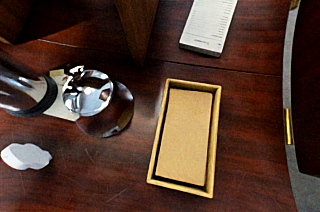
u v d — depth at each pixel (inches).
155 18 18.10
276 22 17.03
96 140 14.29
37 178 13.62
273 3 17.69
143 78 15.94
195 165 11.59
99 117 12.43
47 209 12.94
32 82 13.52
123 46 17.19
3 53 12.13
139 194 12.84
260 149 13.44
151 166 11.17
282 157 13.22
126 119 14.32
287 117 13.84
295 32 15.87
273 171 12.95
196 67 16.02
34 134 14.73
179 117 12.71
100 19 18.39
